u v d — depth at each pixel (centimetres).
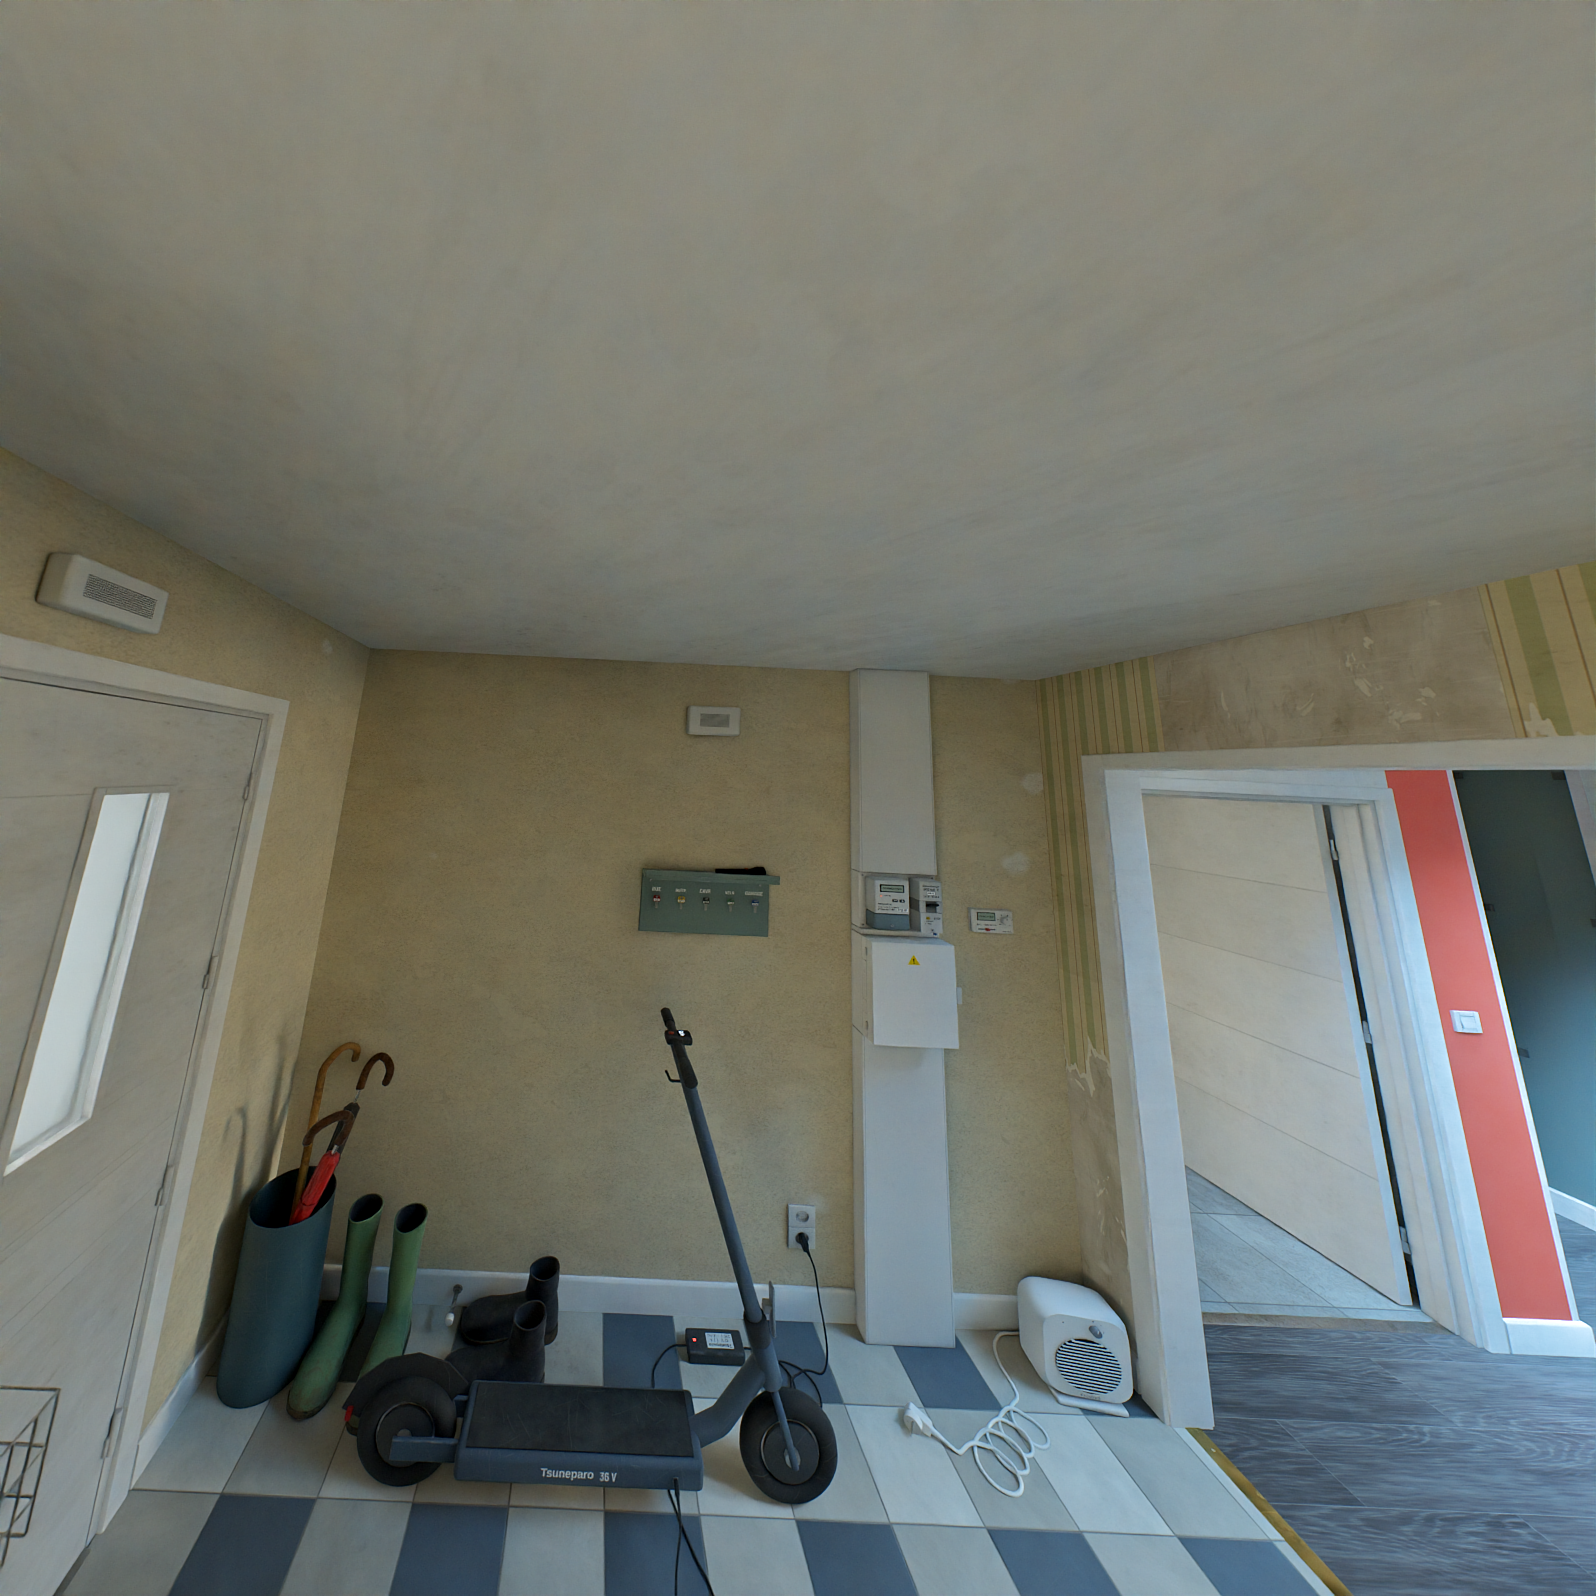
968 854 169.1
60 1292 87.3
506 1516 103.3
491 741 174.4
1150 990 141.6
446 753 173.5
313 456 67.9
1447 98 28.8
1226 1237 177.7
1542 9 25.5
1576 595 80.4
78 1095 89.4
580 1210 148.7
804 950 162.9
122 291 44.9
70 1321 89.6
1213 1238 177.1
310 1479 107.2
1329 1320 150.5
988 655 150.9
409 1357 113.8
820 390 52.4
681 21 27.3
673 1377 128.5
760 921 162.9
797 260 39.4
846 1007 159.9
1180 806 224.5
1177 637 126.0
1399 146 31.0
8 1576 82.6
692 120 31.3
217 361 52.3
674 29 27.6
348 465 69.6
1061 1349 128.8
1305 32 26.6
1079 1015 154.5
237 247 40.5
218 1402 119.2
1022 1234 148.8
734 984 160.8
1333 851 180.6
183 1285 116.0
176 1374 116.1
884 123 31.0
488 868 166.6
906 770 167.7
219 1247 127.1
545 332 47.0
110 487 78.4
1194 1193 197.0
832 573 97.6
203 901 112.3
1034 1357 131.3
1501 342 43.5
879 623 126.1
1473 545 76.4
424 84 30.3
